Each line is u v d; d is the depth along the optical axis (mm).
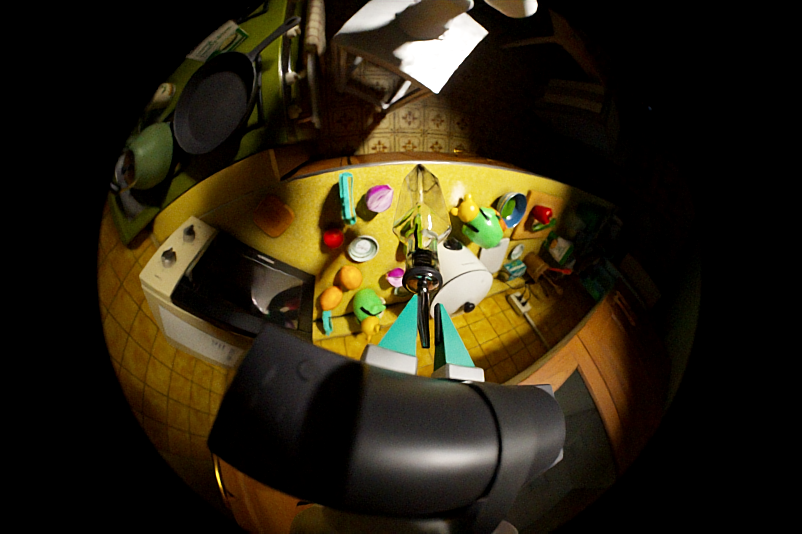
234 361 327
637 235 1036
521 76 692
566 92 448
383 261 617
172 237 180
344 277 537
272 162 307
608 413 122
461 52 256
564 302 792
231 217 336
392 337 84
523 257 893
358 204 454
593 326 328
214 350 273
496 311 791
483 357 626
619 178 1051
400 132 1027
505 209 581
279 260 466
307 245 486
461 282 490
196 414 189
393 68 305
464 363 84
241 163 265
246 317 283
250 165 280
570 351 295
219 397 361
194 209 258
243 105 166
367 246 546
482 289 539
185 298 174
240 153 267
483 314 784
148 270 99
